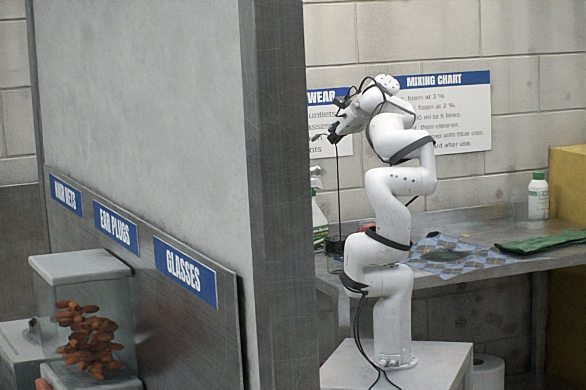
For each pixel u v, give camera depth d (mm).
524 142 4327
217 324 1345
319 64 3968
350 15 3974
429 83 4130
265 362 1242
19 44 3584
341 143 4050
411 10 4054
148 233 1543
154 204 1543
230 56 1230
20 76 3605
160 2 1414
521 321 4479
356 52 4013
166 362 1555
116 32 1600
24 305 3736
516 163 4331
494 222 4265
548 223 4217
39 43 2049
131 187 1630
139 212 1611
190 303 1424
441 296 4322
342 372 3202
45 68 2028
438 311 4330
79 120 1850
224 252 1326
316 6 3923
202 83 1317
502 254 3762
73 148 1911
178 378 1516
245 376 1323
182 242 1458
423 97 4132
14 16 3560
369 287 3152
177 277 1451
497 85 4238
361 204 4127
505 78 4245
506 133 4290
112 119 1673
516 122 4297
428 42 4102
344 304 3526
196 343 1426
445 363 3243
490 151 4280
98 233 1785
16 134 3636
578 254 3772
